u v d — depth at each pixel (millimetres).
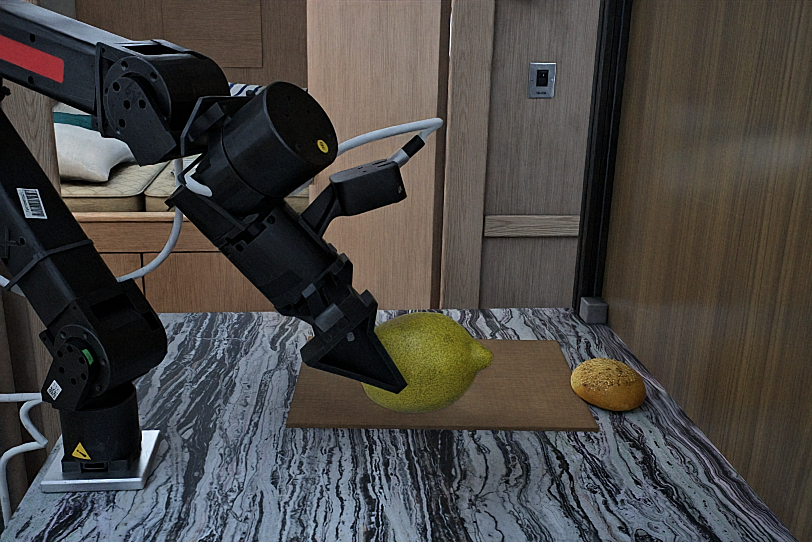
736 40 706
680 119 818
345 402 805
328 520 628
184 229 2315
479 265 1295
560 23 1204
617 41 960
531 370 887
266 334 973
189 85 532
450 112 1213
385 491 668
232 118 511
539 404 812
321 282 568
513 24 1196
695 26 783
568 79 1231
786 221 632
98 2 3939
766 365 662
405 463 709
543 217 1286
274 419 777
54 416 1290
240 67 4100
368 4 1416
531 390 841
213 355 912
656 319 881
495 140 1247
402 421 771
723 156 730
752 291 683
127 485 657
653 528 630
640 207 923
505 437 756
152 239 2313
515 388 844
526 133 1250
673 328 838
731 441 720
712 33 749
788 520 632
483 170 1247
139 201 2348
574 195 1290
